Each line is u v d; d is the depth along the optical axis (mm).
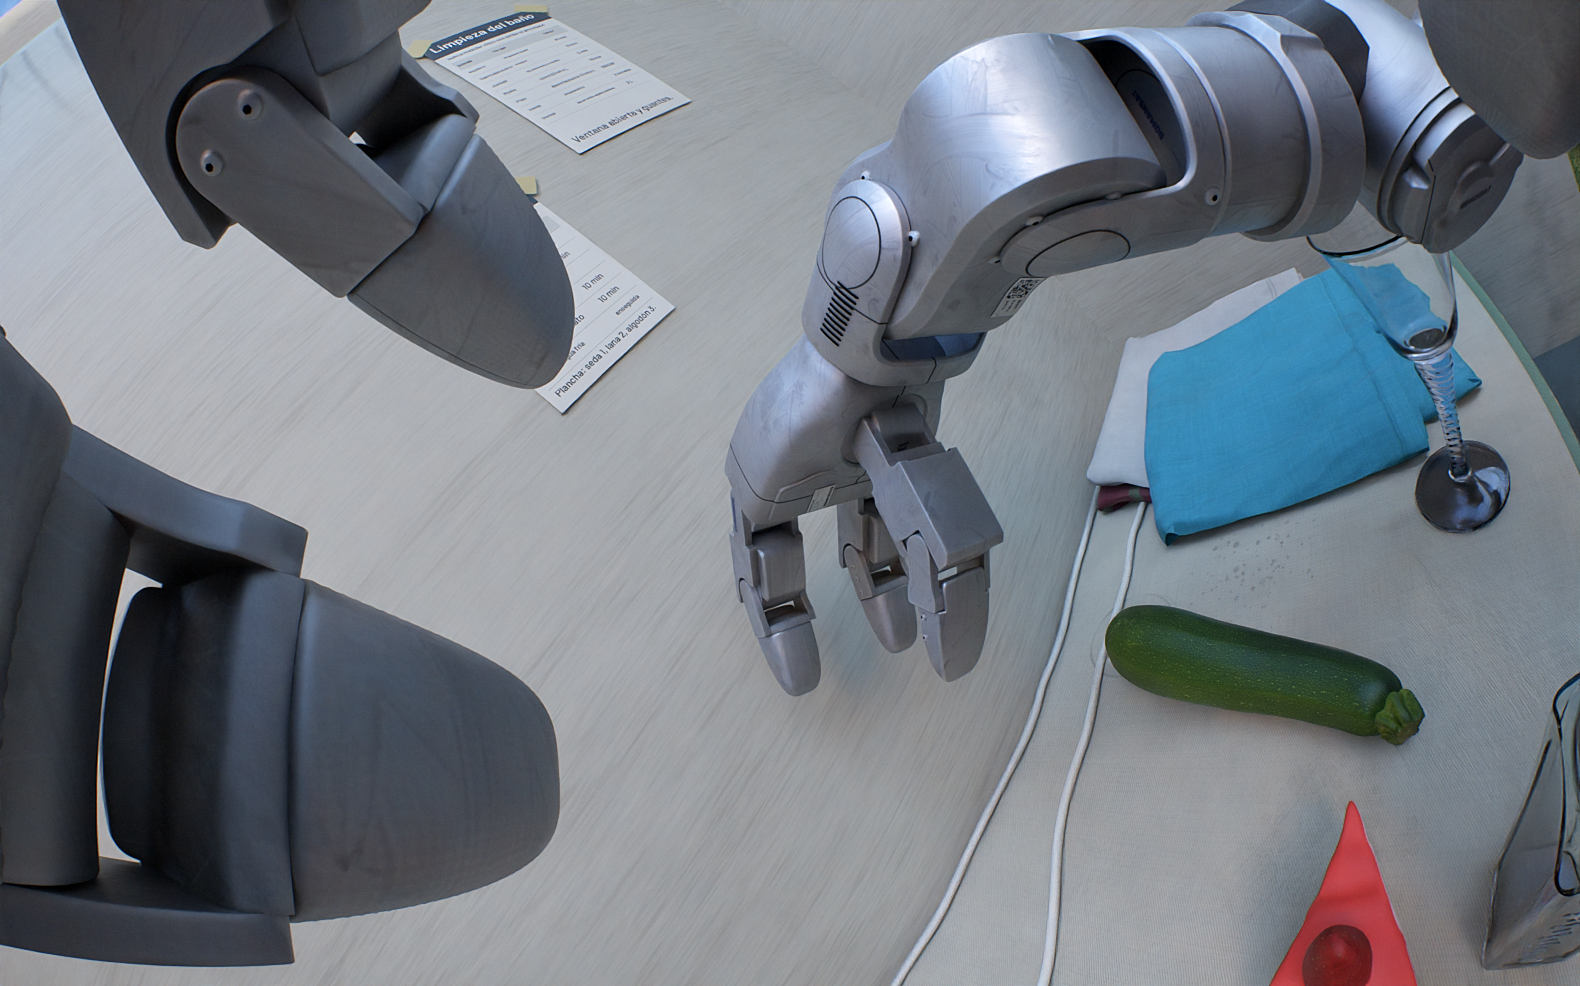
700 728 281
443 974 187
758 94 446
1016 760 342
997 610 389
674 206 363
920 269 130
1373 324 229
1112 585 382
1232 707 211
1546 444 88
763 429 197
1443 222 61
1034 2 343
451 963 191
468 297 52
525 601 261
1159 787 239
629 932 234
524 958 208
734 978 246
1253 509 281
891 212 126
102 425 163
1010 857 291
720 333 350
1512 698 79
